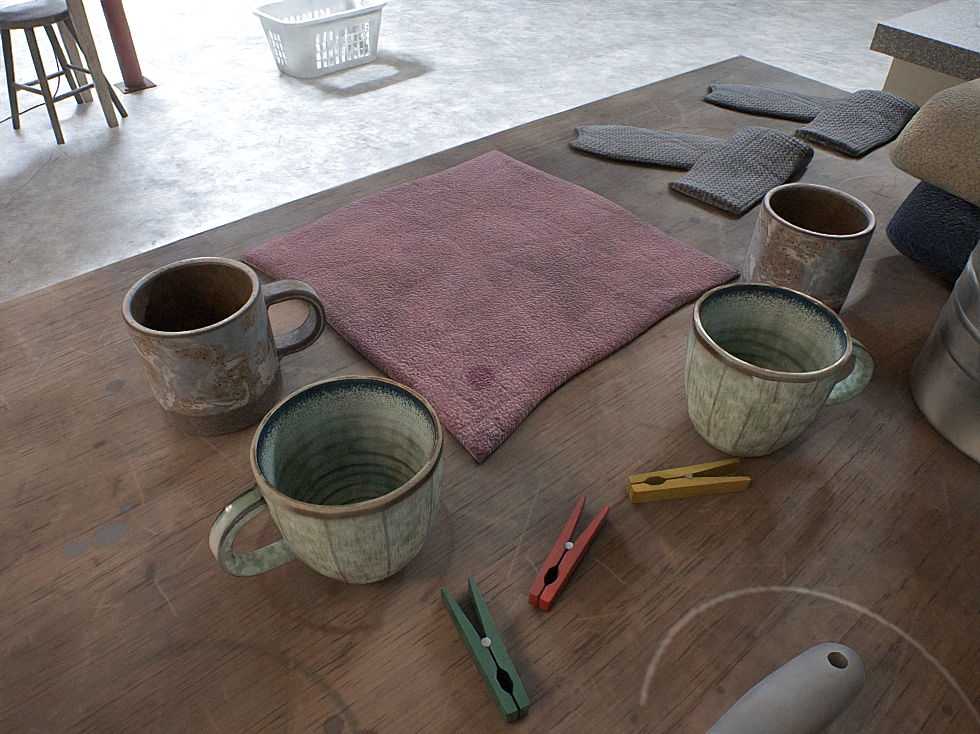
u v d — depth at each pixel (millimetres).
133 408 470
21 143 2744
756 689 306
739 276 599
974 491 430
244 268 447
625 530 405
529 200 680
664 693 335
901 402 488
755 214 679
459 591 375
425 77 3310
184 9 4132
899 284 596
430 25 3921
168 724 319
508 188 697
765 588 378
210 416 439
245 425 456
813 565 389
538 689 336
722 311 450
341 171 2582
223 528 325
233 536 325
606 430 464
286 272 582
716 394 408
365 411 384
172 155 2667
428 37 3760
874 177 746
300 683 336
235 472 431
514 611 367
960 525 410
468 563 387
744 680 340
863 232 494
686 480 419
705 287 577
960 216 591
